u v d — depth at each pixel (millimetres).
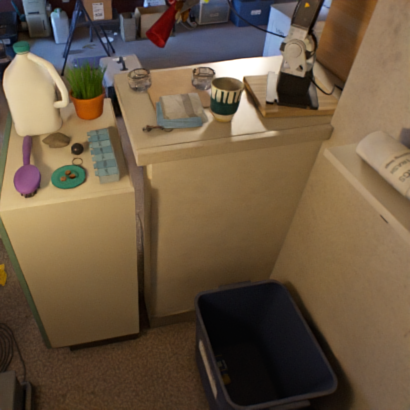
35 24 3823
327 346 1034
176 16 971
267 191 1023
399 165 604
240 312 1227
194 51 3452
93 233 953
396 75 691
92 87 1043
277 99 945
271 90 983
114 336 1346
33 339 1405
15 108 1010
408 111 676
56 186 894
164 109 947
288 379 1146
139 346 1367
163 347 1360
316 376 999
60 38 3722
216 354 1292
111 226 947
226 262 1224
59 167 948
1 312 1497
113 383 1273
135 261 1064
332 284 973
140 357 1336
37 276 1033
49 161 983
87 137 1062
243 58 3284
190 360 1321
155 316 1369
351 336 924
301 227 1085
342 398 997
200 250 1154
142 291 1542
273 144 883
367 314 856
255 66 1156
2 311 1500
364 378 897
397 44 680
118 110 2669
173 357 1331
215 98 878
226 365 1298
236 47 3481
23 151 961
